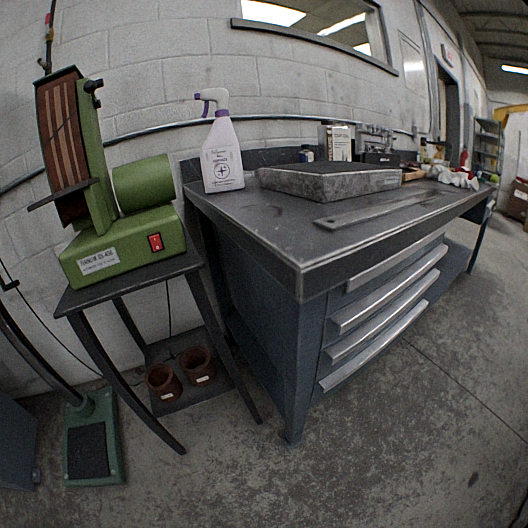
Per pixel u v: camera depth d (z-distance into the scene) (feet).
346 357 1.413
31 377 2.341
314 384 1.371
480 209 2.969
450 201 1.185
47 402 2.414
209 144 1.501
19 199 1.549
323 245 0.725
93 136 1.097
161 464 1.957
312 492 1.599
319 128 1.989
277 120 2.770
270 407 2.762
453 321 3.393
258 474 1.895
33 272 1.977
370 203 1.133
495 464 0.839
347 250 0.698
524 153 6.252
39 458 1.371
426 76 3.624
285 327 1.106
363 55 2.631
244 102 2.456
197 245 3.098
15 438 1.196
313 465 1.921
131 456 1.983
